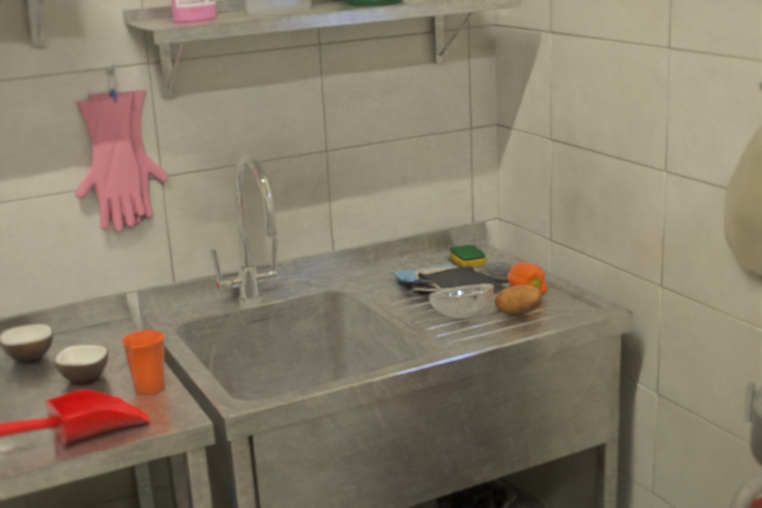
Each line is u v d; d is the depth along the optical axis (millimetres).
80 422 1756
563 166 2459
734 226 1930
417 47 2523
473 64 2606
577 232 2457
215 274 2416
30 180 2188
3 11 2076
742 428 2074
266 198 2166
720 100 1962
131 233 2319
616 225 2320
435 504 2742
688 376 2194
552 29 2395
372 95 2502
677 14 2022
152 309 2359
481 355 2077
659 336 2258
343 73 2452
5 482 1690
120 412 1795
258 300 2409
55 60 2148
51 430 1835
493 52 2624
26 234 2214
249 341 2392
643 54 2133
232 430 1864
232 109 2351
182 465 2447
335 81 2448
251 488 1940
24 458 1741
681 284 2161
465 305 2188
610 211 2330
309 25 2117
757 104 1881
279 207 2468
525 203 2635
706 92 1992
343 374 2501
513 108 2603
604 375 2253
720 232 2030
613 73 2230
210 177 2370
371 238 2604
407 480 2082
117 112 2203
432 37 2534
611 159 2292
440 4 2240
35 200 2204
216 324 2346
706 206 2052
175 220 2358
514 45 2546
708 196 2042
